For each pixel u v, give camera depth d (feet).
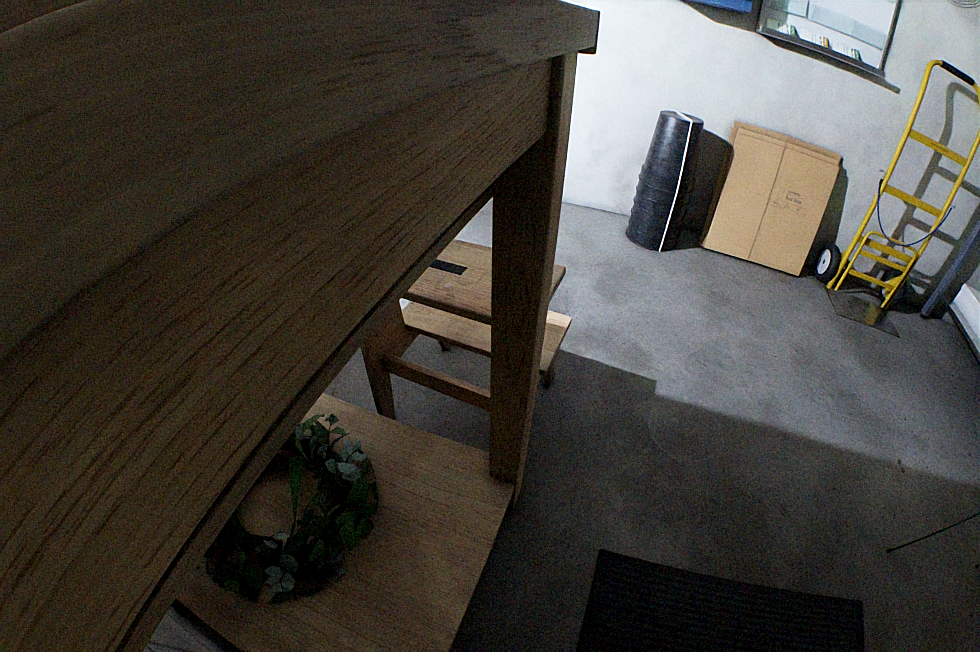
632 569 2.577
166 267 0.212
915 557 2.334
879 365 4.011
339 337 0.425
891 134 3.662
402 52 0.272
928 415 3.423
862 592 2.241
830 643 2.016
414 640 1.886
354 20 0.212
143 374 0.213
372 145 0.376
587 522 2.853
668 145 4.531
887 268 4.898
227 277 0.263
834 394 3.689
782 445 3.270
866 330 4.490
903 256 4.191
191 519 0.272
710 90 4.506
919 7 2.314
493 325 1.634
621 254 5.444
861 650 1.921
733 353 4.111
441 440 2.789
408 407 3.580
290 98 0.195
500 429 2.163
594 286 4.888
